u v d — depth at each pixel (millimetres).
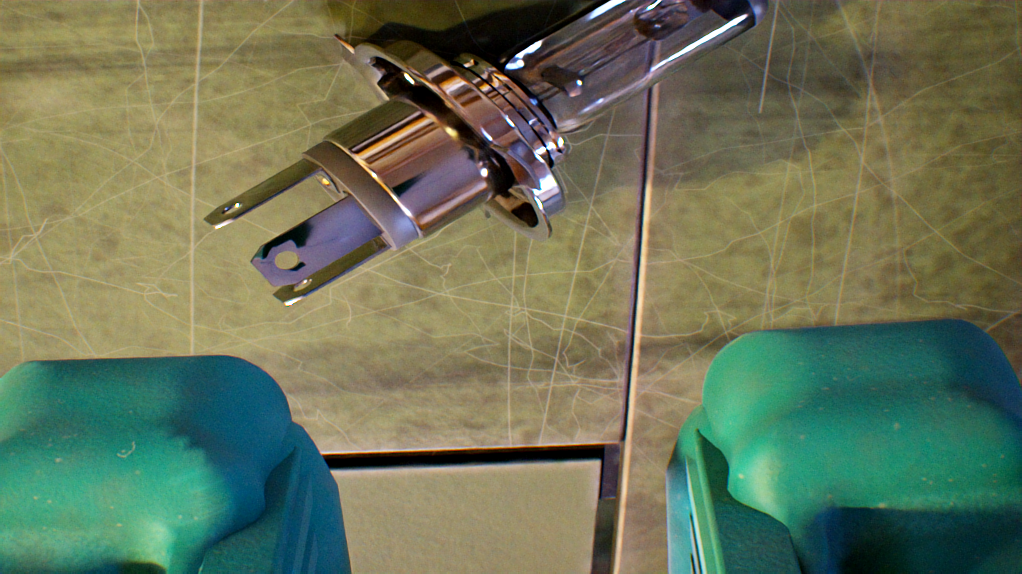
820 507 152
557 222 330
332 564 171
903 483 152
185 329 330
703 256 335
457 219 298
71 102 313
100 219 321
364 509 347
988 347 164
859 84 326
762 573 144
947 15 323
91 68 312
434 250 329
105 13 309
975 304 344
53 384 167
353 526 348
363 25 314
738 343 169
